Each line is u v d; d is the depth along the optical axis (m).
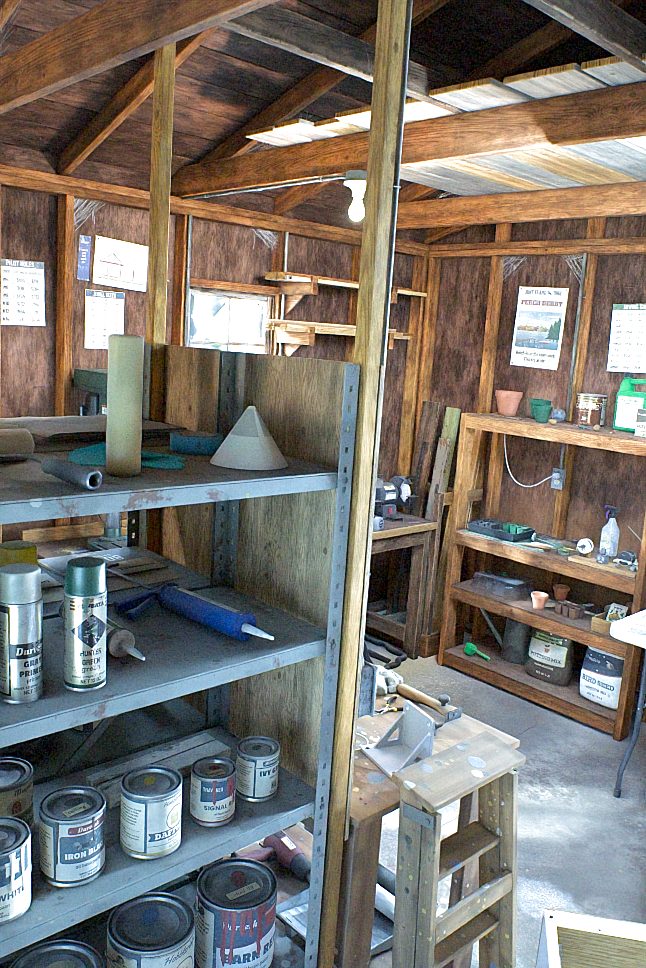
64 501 1.151
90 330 3.767
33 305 3.560
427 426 5.188
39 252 3.541
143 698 1.304
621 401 4.025
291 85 3.263
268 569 1.824
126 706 1.284
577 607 4.174
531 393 4.756
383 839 3.032
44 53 2.131
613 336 4.349
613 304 4.336
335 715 1.635
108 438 1.314
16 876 1.234
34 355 3.609
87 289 3.721
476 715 4.115
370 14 2.873
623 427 4.024
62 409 3.663
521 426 4.197
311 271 4.615
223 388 1.766
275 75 3.173
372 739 2.050
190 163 3.799
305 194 4.161
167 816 1.417
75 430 1.665
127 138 3.477
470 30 3.061
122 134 3.437
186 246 3.938
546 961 1.313
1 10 2.418
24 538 3.613
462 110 2.613
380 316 1.501
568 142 2.364
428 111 2.642
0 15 2.439
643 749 3.858
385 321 1.541
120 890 1.339
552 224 4.568
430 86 2.494
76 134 3.376
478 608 4.879
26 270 3.515
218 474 1.403
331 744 1.634
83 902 1.296
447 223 4.220
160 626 1.578
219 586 1.849
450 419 5.035
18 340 3.548
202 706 2.070
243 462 1.467
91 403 3.612
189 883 1.973
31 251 3.516
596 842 3.091
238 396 1.777
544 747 3.823
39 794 1.587
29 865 1.270
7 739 1.154
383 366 1.530
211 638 1.535
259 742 1.673
